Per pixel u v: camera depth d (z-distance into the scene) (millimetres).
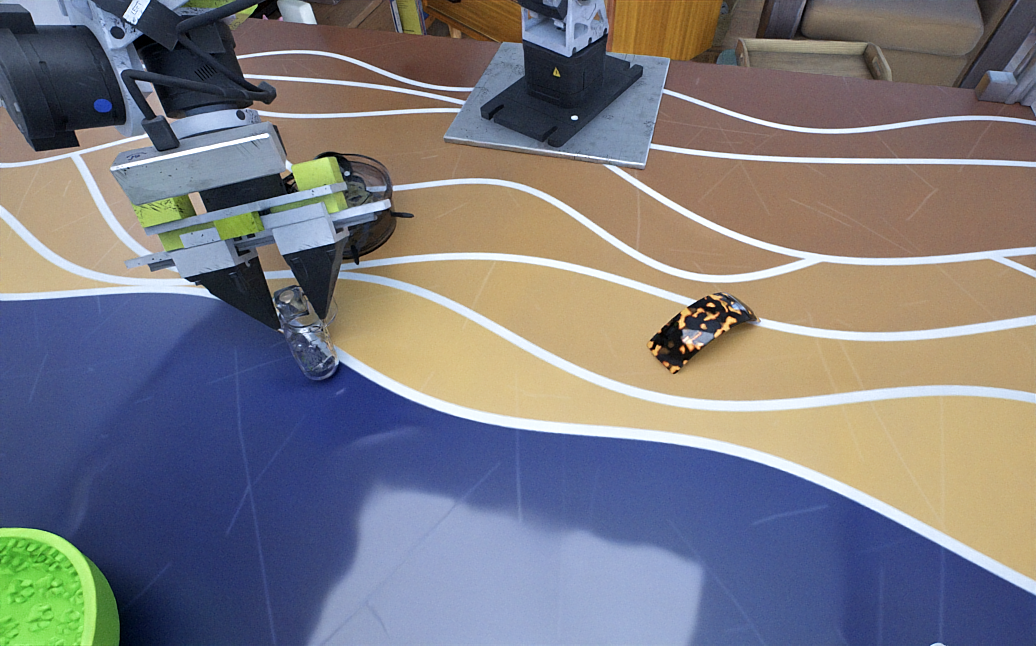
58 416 438
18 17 277
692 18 1759
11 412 442
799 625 329
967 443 396
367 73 761
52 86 288
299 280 402
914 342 452
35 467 411
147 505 390
